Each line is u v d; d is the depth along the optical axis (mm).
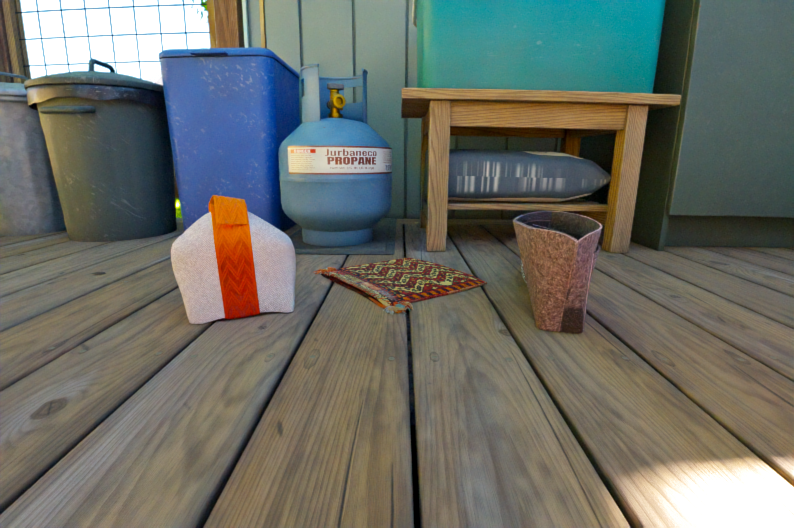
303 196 984
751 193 1011
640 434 342
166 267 871
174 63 1099
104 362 457
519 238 612
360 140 974
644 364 464
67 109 982
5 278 778
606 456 316
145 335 531
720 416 364
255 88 1118
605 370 452
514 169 1048
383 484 289
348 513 264
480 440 336
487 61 923
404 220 1589
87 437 329
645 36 906
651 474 296
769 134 973
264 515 261
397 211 1630
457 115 966
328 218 992
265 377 432
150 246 1082
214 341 516
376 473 300
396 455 319
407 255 1000
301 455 318
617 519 257
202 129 1148
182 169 1179
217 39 1469
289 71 1289
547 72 929
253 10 1443
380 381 428
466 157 1044
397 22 1455
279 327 563
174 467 300
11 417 351
